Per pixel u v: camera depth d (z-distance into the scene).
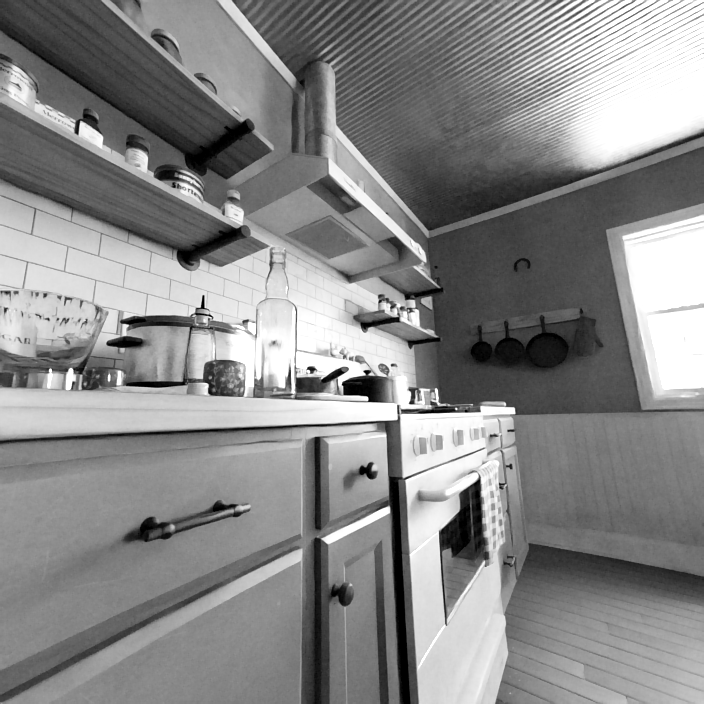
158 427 0.333
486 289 2.784
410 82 1.744
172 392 0.459
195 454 0.374
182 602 0.355
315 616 0.511
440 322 2.963
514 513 1.754
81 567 0.280
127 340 0.659
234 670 0.376
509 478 1.769
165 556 0.332
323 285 1.688
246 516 0.414
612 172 2.409
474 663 0.918
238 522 0.403
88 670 0.280
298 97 1.735
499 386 2.612
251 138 1.079
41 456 0.284
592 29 1.560
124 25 0.781
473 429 1.205
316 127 1.552
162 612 0.338
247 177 1.360
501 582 1.328
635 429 2.130
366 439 0.661
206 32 1.293
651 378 2.122
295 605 0.458
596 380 2.277
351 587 0.517
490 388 2.646
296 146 1.662
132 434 0.341
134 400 0.319
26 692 0.255
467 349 2.795
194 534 0.358
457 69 1.686
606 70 1.736
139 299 0.949
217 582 0.393
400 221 2.657
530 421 2.456
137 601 0.309
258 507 0.430
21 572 0.253
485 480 1.017
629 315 2.224
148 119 1.007
